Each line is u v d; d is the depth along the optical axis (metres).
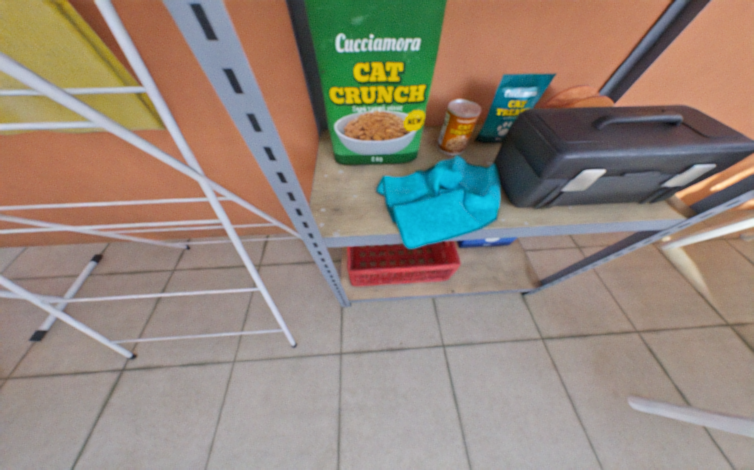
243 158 0.715
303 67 0.482
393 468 0.644
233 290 0.601
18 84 0.351
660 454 0.663
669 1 0.453
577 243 1.101
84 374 0.775
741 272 1.012
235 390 0.750
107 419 0.705
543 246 1.090
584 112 0.408
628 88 0.562
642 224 0.454
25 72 0.192
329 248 1.079
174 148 0.668
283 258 1.046
